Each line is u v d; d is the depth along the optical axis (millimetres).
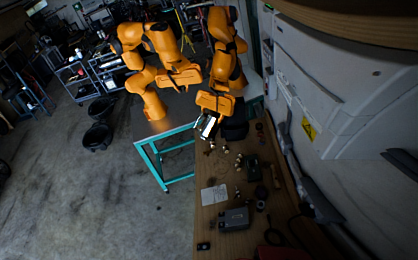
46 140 3704
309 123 462
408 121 337
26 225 2419
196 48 3876
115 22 7719
